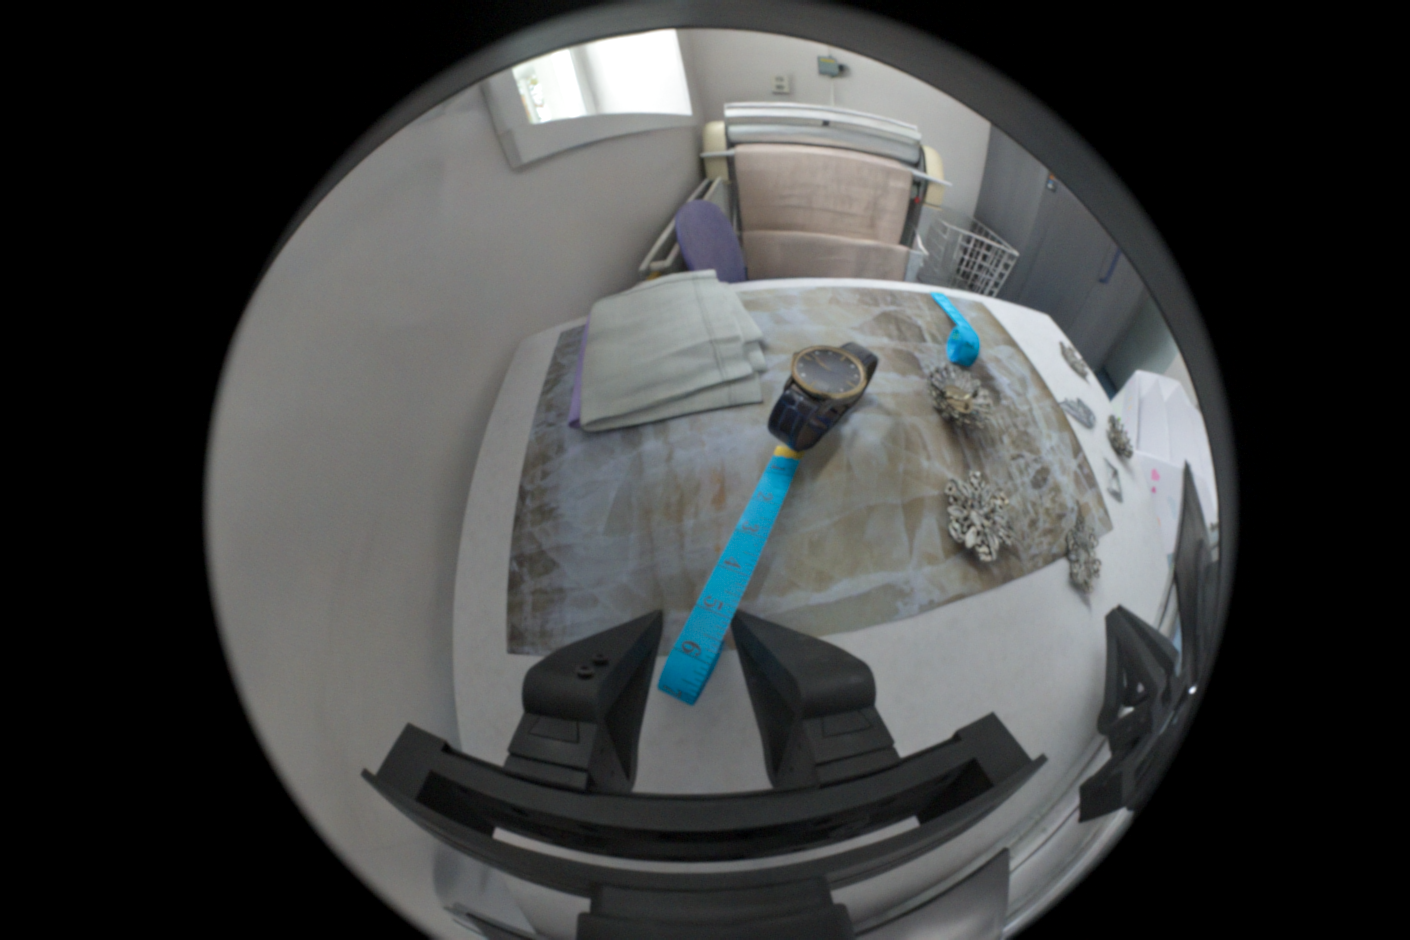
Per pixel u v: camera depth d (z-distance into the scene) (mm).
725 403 196
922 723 116
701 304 222
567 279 328
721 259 542
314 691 51
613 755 64
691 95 513
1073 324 823
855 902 68
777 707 94
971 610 134
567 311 347
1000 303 240
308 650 58
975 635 128
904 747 112
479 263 183
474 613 162
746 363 200
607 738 62
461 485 226
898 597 143
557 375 234
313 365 61
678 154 590
